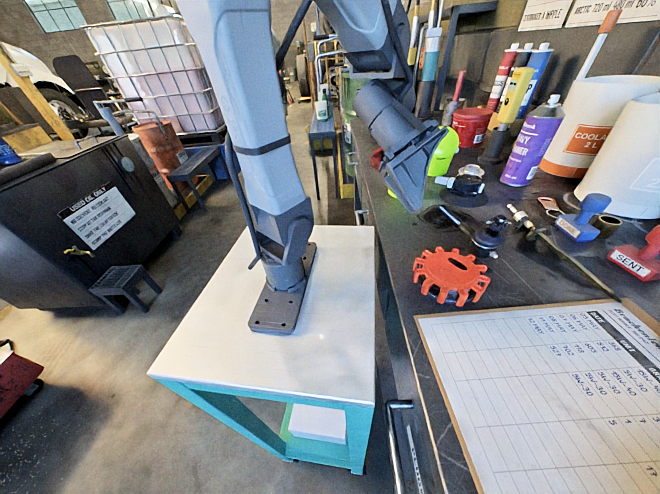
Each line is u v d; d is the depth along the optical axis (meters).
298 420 0.750
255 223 0.330
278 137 0.249
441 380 0.274
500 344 0.299
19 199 1.105
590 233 0.415
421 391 0.271
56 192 1.251
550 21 0.812
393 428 0.319
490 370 0.277
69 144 1.583
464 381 0.270
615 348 0.284
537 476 0.209
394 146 0.348
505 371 0.275
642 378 0.258
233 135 0.242
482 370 0.278
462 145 0.826
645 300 0.333
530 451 0.222
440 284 0.346
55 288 1.363
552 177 0.619
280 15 10.846
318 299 0.369
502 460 0.219
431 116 1.166
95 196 1.448
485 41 1.166
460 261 0.373
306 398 0.277
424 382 0.277
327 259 0.437
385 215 0.549
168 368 0.305
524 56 0.797
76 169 1.353
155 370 0.305
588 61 0.607
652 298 0.334
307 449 0.773
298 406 0.779
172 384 0.321
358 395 0.264
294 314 0.340
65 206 1.289
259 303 0.360
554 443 0.224
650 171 0.418
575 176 0.597
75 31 11.257
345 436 0.718
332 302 0.362
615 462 0.211
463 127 0.794
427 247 0.454
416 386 0.280
